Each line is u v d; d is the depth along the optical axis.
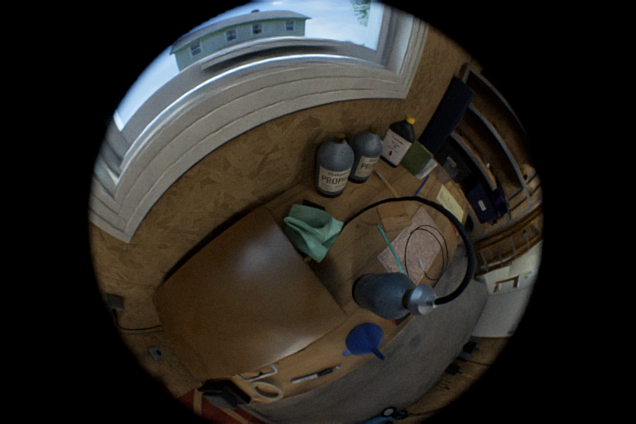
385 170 0.513
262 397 0.167
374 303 0.214
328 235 0.380
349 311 0.331
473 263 0.076
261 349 0.200
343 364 0.263
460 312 0.954
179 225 0.241
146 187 0.111
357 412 0.456
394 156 0.471
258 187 0.360
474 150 0.647
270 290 0.252
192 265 0.255
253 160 0.278
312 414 0.475
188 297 0.222
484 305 0.879
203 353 0.165
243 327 0.217
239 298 0.240
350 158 0.314
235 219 0.395
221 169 0.236
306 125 0.285
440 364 0.642
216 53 0.063
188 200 0.222
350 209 0.441
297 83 0.167
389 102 0.348
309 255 0.339
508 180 0.408
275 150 0.295
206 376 0.125
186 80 0.072
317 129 0.315
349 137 0.421
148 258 0.190
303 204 0.418
